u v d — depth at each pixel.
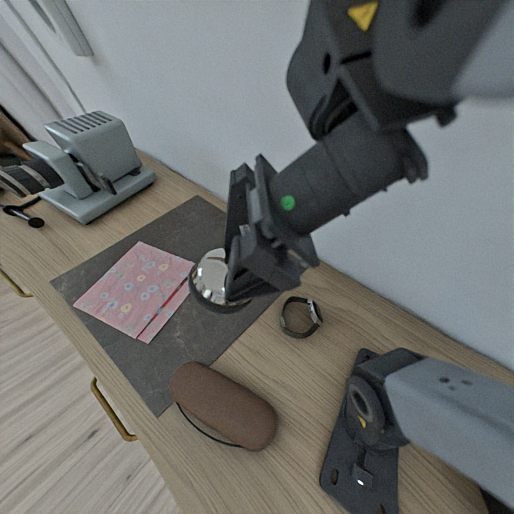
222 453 0.340
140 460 0.980
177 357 0.414
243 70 0.410
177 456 0.339
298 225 0.221
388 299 0.498
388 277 0.465
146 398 0.379
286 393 0.383
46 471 0.994
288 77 0.228
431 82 0.125
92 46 0.669
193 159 0.662
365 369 0.267
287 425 0.358
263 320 0.453
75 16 0.648
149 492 0.933
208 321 0.451
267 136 0.456
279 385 0.389
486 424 0.168
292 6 0.325
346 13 0.189
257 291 0.264
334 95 0.196
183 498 0.318
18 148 1.908
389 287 0.478
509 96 0.107
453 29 0.119
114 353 0.419
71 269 0.523
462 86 0.115
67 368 1.182
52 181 0.551
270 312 0.462
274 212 0.206
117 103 0.755
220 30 0.402
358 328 0.443
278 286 0.235
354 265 0.504
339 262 0.527
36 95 1.653
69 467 0.990
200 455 0.339
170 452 0.342
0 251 0.554
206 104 0.510
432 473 0.333
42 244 0.567
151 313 0.457
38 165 0.538
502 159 0.280
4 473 1.011
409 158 0.181
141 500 0.926
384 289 0.489
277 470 0.330
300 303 0.473
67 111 1.702
